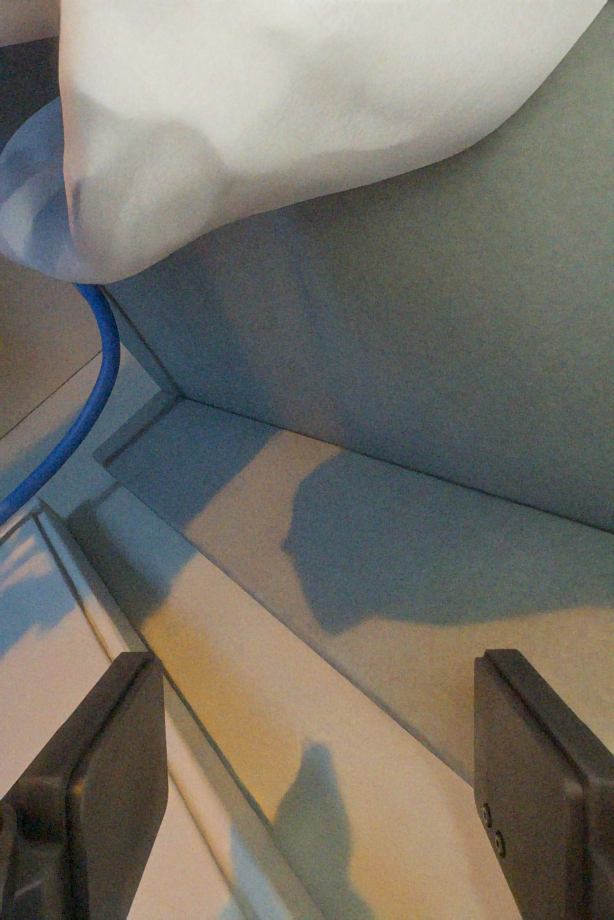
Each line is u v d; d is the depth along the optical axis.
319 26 0.051
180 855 0.142
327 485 0.236
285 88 0.055
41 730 0.208
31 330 0.710
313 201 0.140
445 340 0.143
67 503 0.439
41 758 0.071
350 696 0.183
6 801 0.075
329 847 0.154
